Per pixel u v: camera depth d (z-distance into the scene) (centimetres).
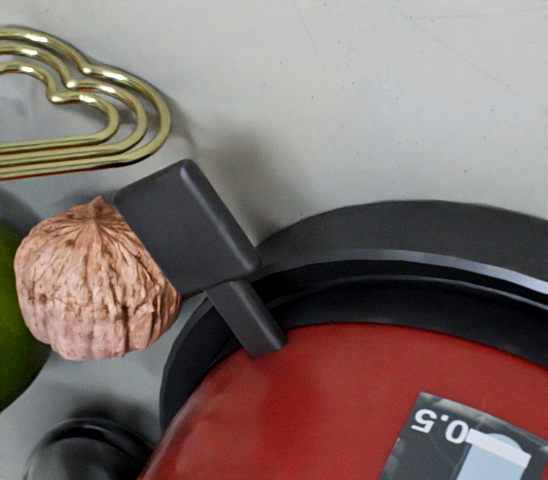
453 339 22.5
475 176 24.1
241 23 24.6
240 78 25.5
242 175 27.2
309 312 24.9
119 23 26.3
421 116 23.8
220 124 26.6
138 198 23.4
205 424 23.5
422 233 23.7
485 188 24.1
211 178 27.8
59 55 27.8
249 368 24.2
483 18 21.9
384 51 23.3
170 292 28.3
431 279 24.5
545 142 22.8
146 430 35.5
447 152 24.1
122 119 28.1
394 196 25.4
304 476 20.4
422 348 22.4
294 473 20.5
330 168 25.8
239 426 22.4
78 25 26.9
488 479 19.8
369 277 25.3
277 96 25.3
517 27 21.6
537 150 23.0
